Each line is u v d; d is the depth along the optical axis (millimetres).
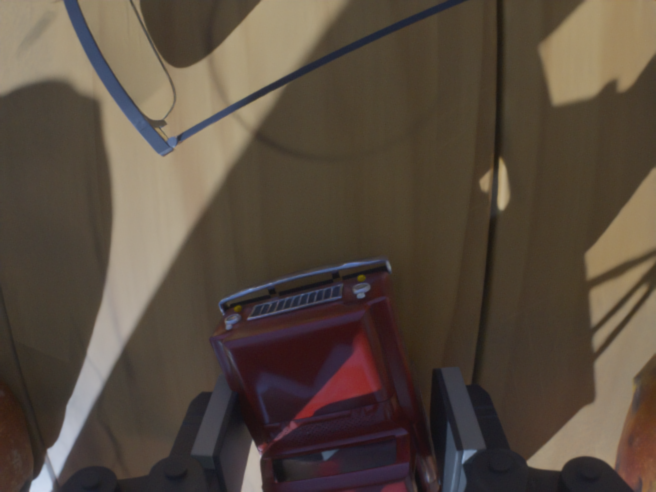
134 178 147
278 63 134
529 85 129
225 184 145
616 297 145
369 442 125
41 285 161
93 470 99
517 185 138
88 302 161
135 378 168
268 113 138
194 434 121
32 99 141
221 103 138
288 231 148
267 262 151
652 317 146
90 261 156
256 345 121
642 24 120
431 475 135
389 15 127
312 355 120
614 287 144
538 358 153
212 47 133
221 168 144
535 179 137
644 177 133
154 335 162
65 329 165
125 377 169
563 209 139
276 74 134
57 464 188
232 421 123
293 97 136
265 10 129
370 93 134
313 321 120
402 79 132
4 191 152
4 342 171
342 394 123
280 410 126
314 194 144
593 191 136
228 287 155
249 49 133
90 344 166
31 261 159
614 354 151
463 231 143
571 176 135
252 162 142
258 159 142
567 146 133
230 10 130
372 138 138
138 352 165
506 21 125
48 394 176
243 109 138
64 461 187
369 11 127
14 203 153
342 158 140
